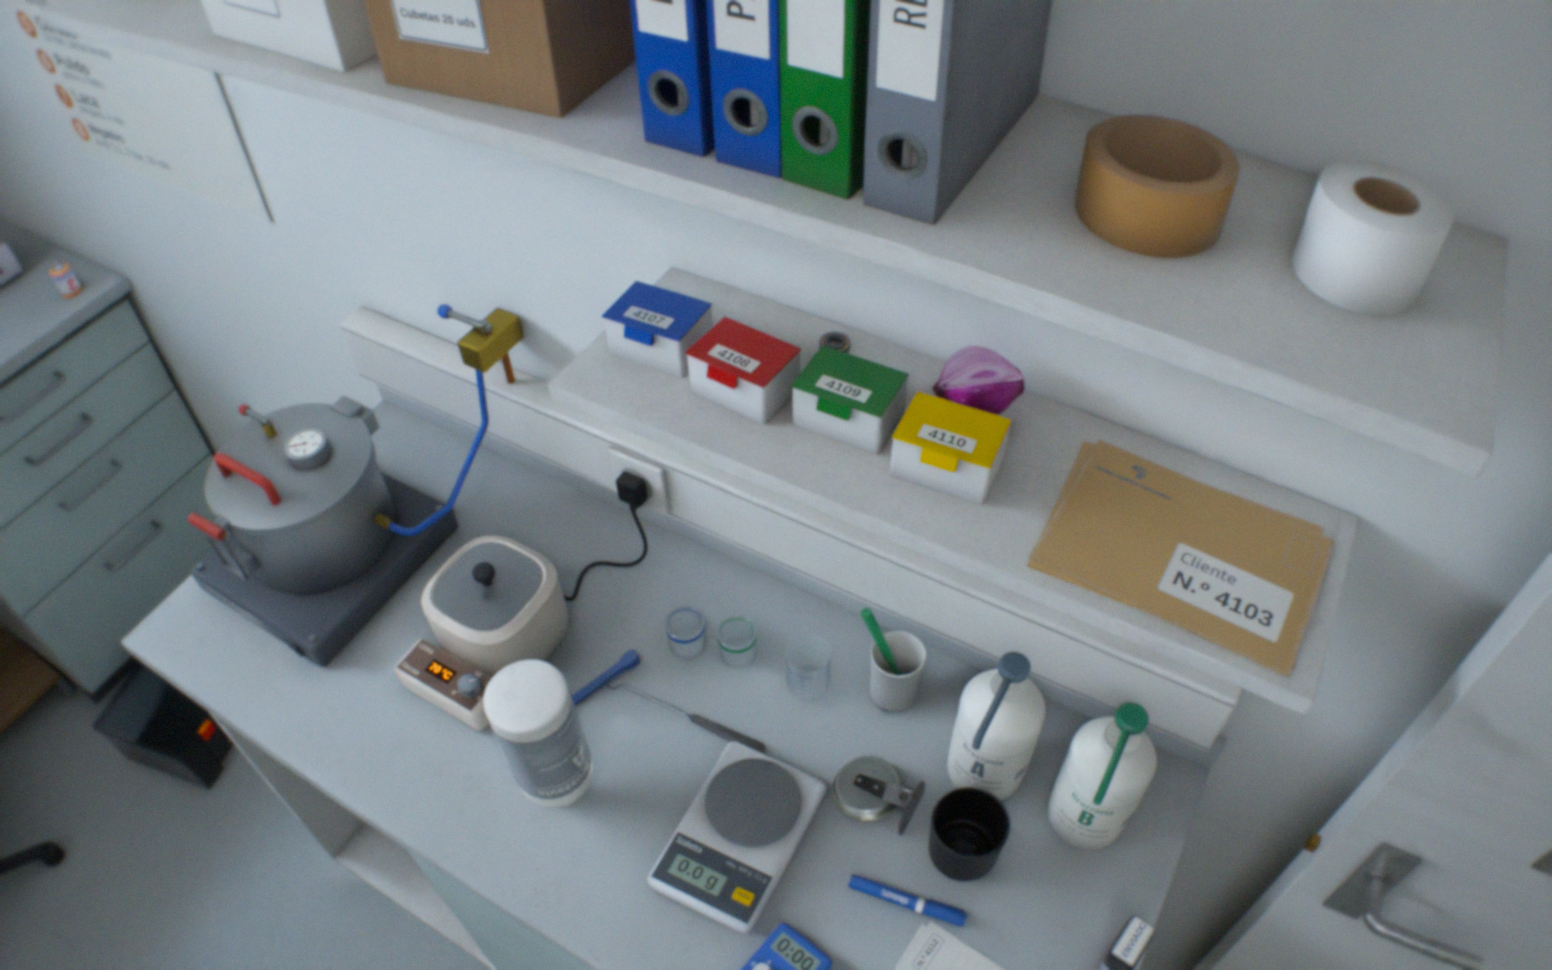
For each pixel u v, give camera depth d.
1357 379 0.578
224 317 1.828
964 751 1.166
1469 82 0.631
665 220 1.106
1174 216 0.628
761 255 1.072
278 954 1.953
